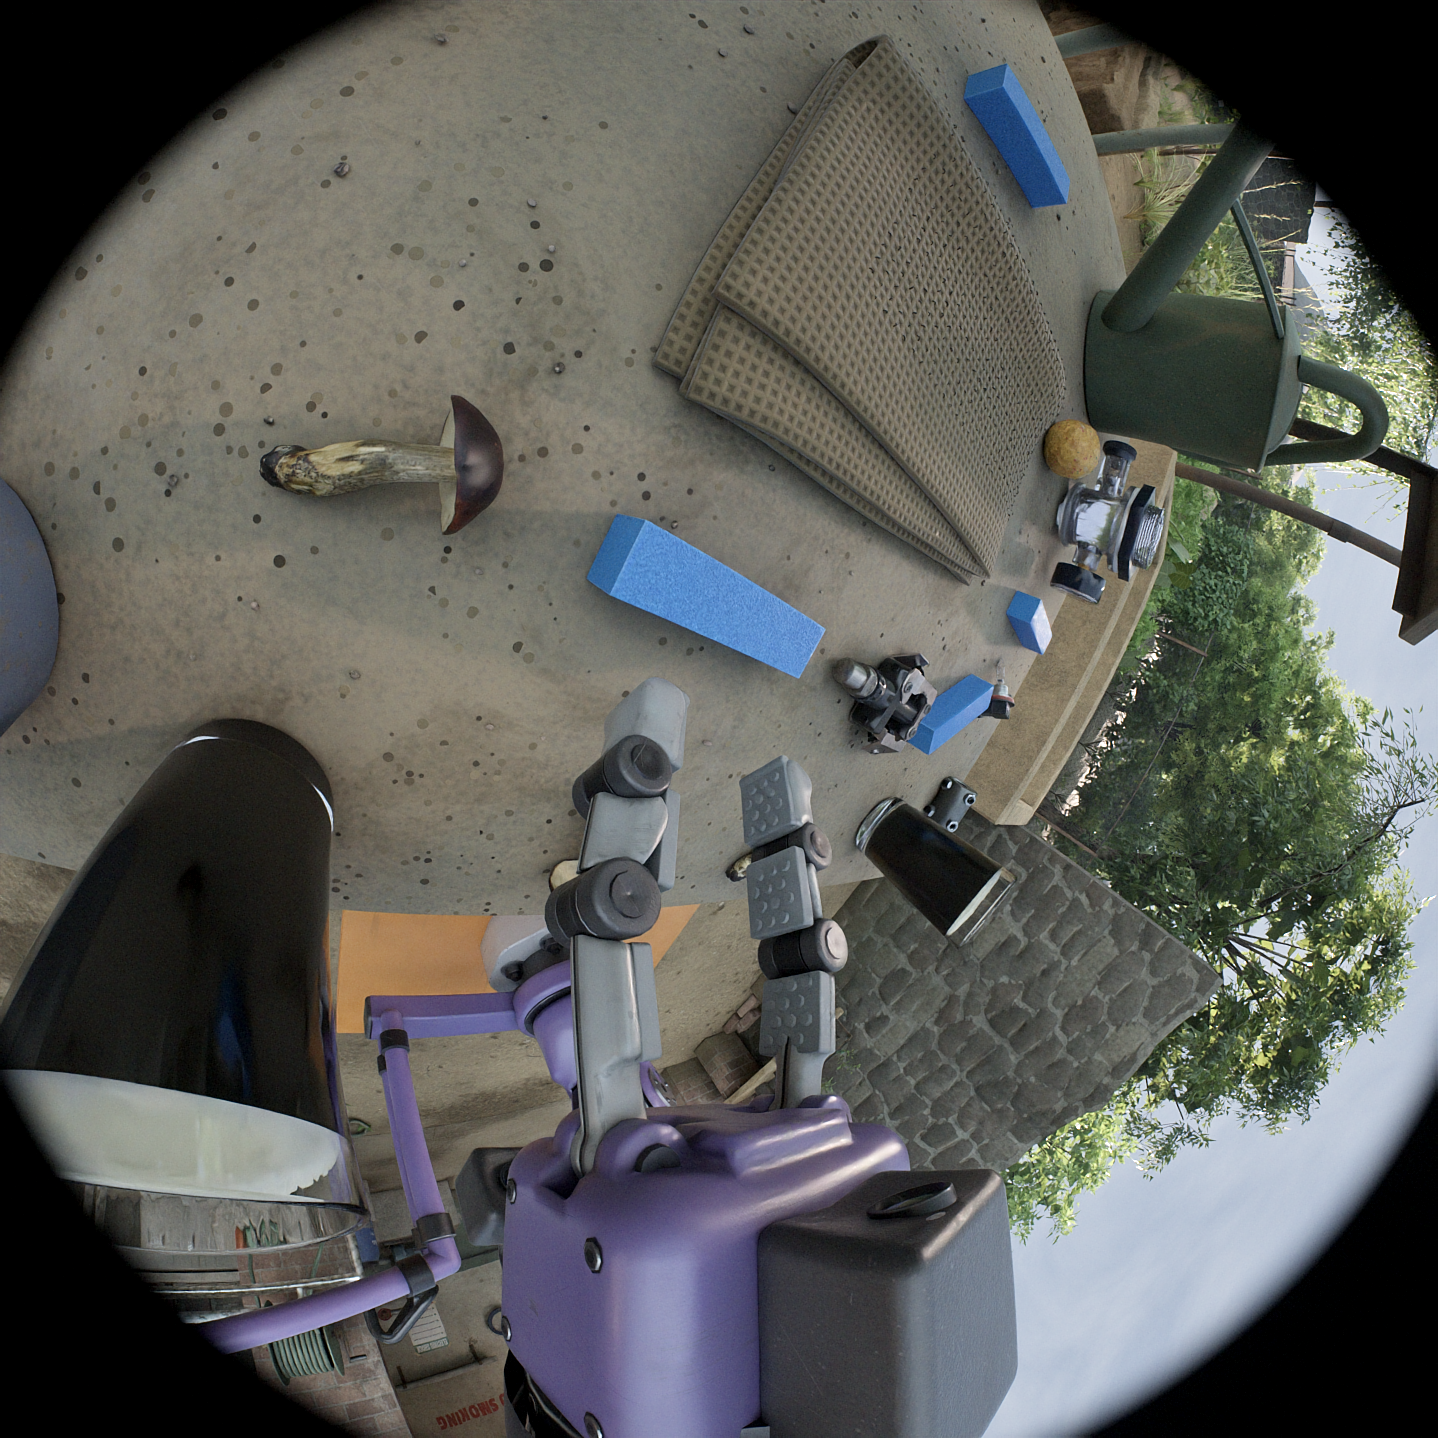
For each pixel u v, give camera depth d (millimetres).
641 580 126
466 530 112
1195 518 2915
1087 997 1664
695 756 212
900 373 138
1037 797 2057
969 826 2427
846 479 157
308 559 88
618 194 76
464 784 151
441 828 153
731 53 51
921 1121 2044
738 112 68
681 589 135
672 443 132
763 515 166
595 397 111
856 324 117
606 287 93
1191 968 1321
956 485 187
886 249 104
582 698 163
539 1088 2049
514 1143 2398
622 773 76
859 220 93
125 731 66
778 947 95
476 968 398
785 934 97
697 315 106
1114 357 213
